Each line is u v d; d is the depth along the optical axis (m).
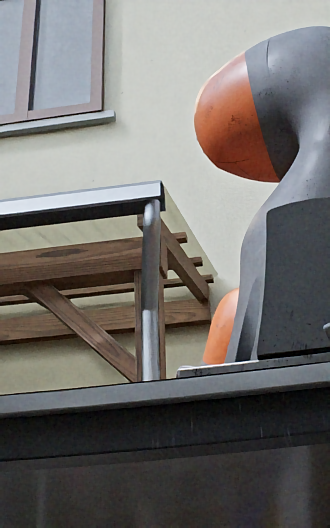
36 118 5.139
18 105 5.200
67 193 3.063
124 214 3.101
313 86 0.992
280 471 1.024
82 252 3.301
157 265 3.033
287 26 5.326
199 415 0.775
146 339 3.012
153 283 3.042
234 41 5.323
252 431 0.761
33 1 5.602
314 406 0.764
